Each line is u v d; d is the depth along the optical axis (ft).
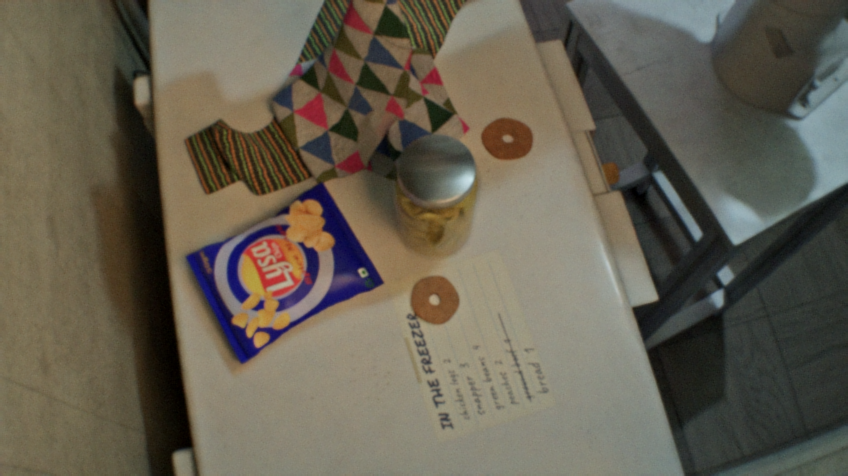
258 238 2.342
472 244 2.485
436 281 2.422
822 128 2.881
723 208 2.743
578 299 2.411
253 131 2.653
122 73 3.393
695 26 3.069
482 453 2.230
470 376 2.318
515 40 2.796
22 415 1.733
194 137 2.630
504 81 2.725
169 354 3.240
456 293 2.406
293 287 2.286
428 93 2.645
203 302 2.413
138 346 2.835
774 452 5.127
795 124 2.887
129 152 3.284
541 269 2.451
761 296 5.587
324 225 2.377
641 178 5.483
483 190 2.559
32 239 2.049
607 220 2.576
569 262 2.459
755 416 5.234
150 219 3.423
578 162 2.608
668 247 5.748
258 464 2.218
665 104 2.915
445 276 2.442
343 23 2.256
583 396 2.292
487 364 2.332
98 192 2.746
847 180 2.790
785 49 2.613
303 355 2.347
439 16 2.809
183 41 2.812
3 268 1.819
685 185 2.860
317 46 2.774
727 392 5.309
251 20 2.844
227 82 2.734
